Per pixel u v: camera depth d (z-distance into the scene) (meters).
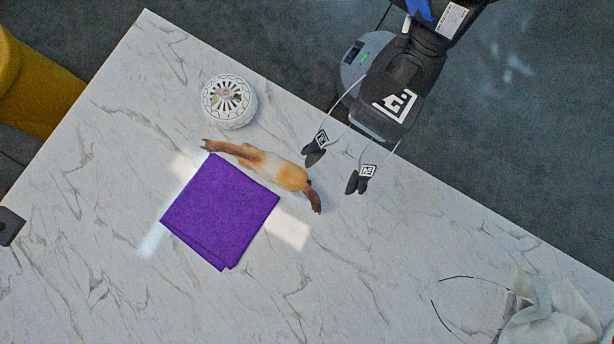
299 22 1.503
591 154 1.430
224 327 0.604
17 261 0.616
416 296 0.615
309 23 1.503
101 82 0.668
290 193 0.640
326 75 1.468
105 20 1.494
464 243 0.630
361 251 0.626
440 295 0.616
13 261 0.616
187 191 0.626
